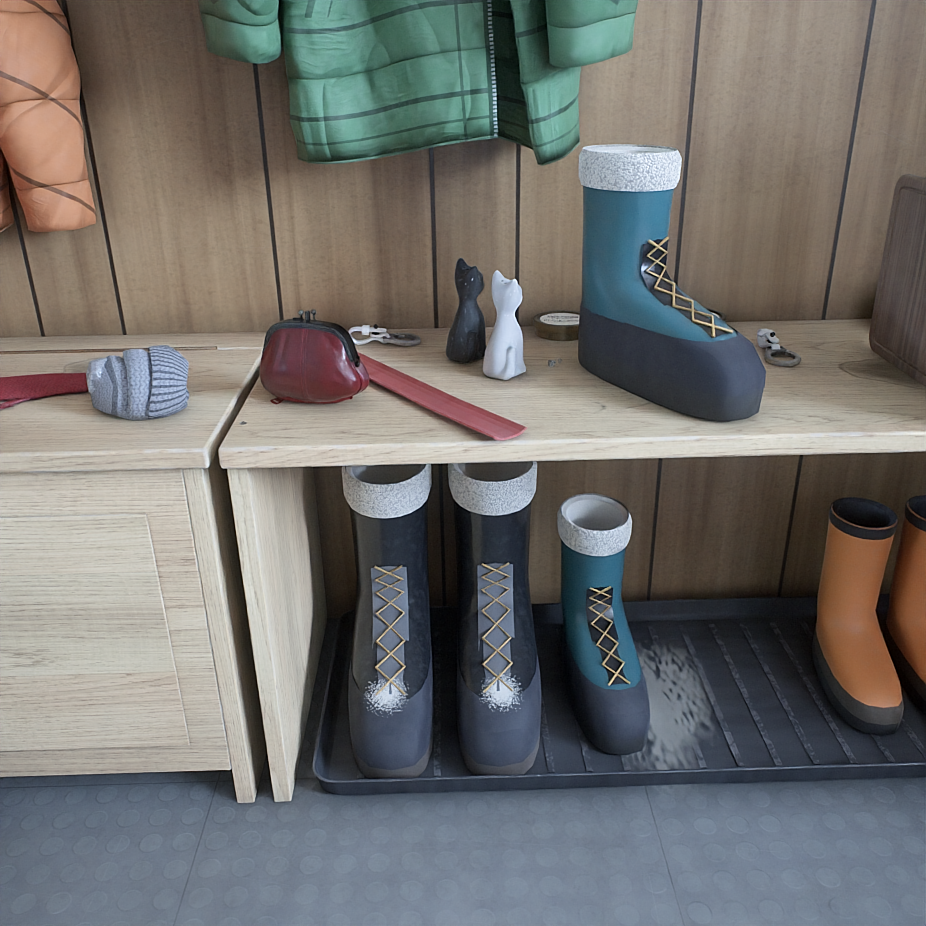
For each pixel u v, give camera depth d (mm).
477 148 1058
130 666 917
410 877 911
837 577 1139
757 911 869
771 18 1007
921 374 926
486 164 1065
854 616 1146
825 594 1166
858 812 980
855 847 937
